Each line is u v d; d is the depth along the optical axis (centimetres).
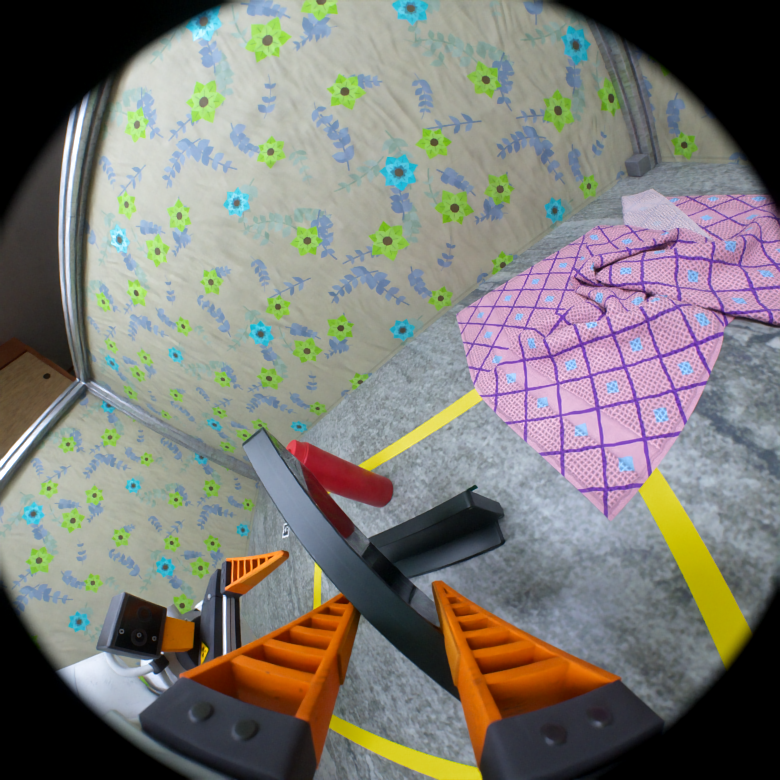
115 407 54.7
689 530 8.9
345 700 18.9
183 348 49.1
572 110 18.4
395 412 46.9
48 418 31.8
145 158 18.2
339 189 31.5
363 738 13.8
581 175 27.1
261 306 45.7
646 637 7.3
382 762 10.6
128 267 31.0
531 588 16.4
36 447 27.6
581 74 13.2
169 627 9.4
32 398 37.1
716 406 10.1
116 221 23.6
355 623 6.7
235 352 52.8
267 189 29.3
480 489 26.7
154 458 61.0
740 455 7.5
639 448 14.9
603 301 21.0
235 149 22.7
